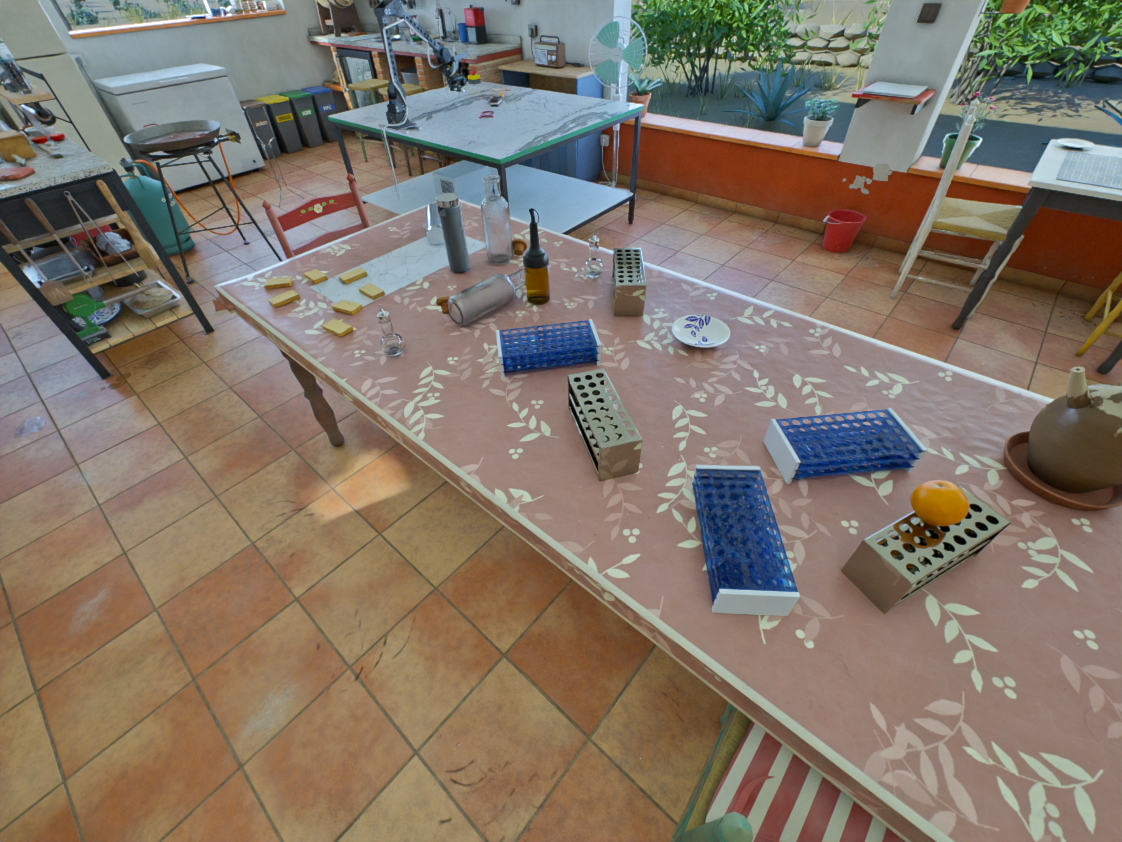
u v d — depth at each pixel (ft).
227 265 11.230
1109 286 8.060
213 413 7.573
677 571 2.744
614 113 9.897
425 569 5.528
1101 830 1.903
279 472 6.654
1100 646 2.383
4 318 9.894
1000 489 3.062
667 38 18.711
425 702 4.552
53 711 4.617
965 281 9.510
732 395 3.780
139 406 7.760
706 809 2.772
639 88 12.629
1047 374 7.486
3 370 8.603
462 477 3.263
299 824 3.947
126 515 6.231
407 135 9.306
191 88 13.898
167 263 8.263
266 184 15.151
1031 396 3.613
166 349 8.878
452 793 4.054
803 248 10.751
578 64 12.900
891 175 9.800
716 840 1.691
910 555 2.423
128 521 6.162
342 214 13.167
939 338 8.237
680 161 12.515
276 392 7.881
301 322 4.753
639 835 3.819
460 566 5.544
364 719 4.470
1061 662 2.339
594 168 13.940
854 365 3.979
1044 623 2.471
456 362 4.214
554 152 13.582
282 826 3.942
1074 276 8.829
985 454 3.267
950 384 3.759
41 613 5.325
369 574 5.511
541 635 4.951
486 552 5.654
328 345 4.452
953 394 3.687
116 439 7.239
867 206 10.352
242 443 7.079
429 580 5.431
